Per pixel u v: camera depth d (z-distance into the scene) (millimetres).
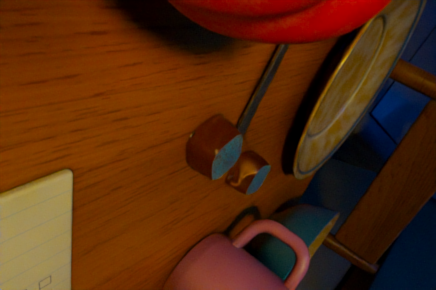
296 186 484
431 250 1204
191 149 195
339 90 355
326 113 367
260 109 247
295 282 299
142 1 121
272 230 306
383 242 681
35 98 111
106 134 145
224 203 301
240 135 200
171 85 158
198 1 63
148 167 182
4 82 101
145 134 164
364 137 796
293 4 61
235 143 201
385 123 795
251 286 285
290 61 239
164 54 144
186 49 152
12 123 110
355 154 908
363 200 673
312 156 387
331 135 410
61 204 142
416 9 346
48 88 113
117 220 188
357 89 402
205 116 196
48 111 118
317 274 932
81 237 172
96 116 135
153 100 155
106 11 113
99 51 119
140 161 173
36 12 97
